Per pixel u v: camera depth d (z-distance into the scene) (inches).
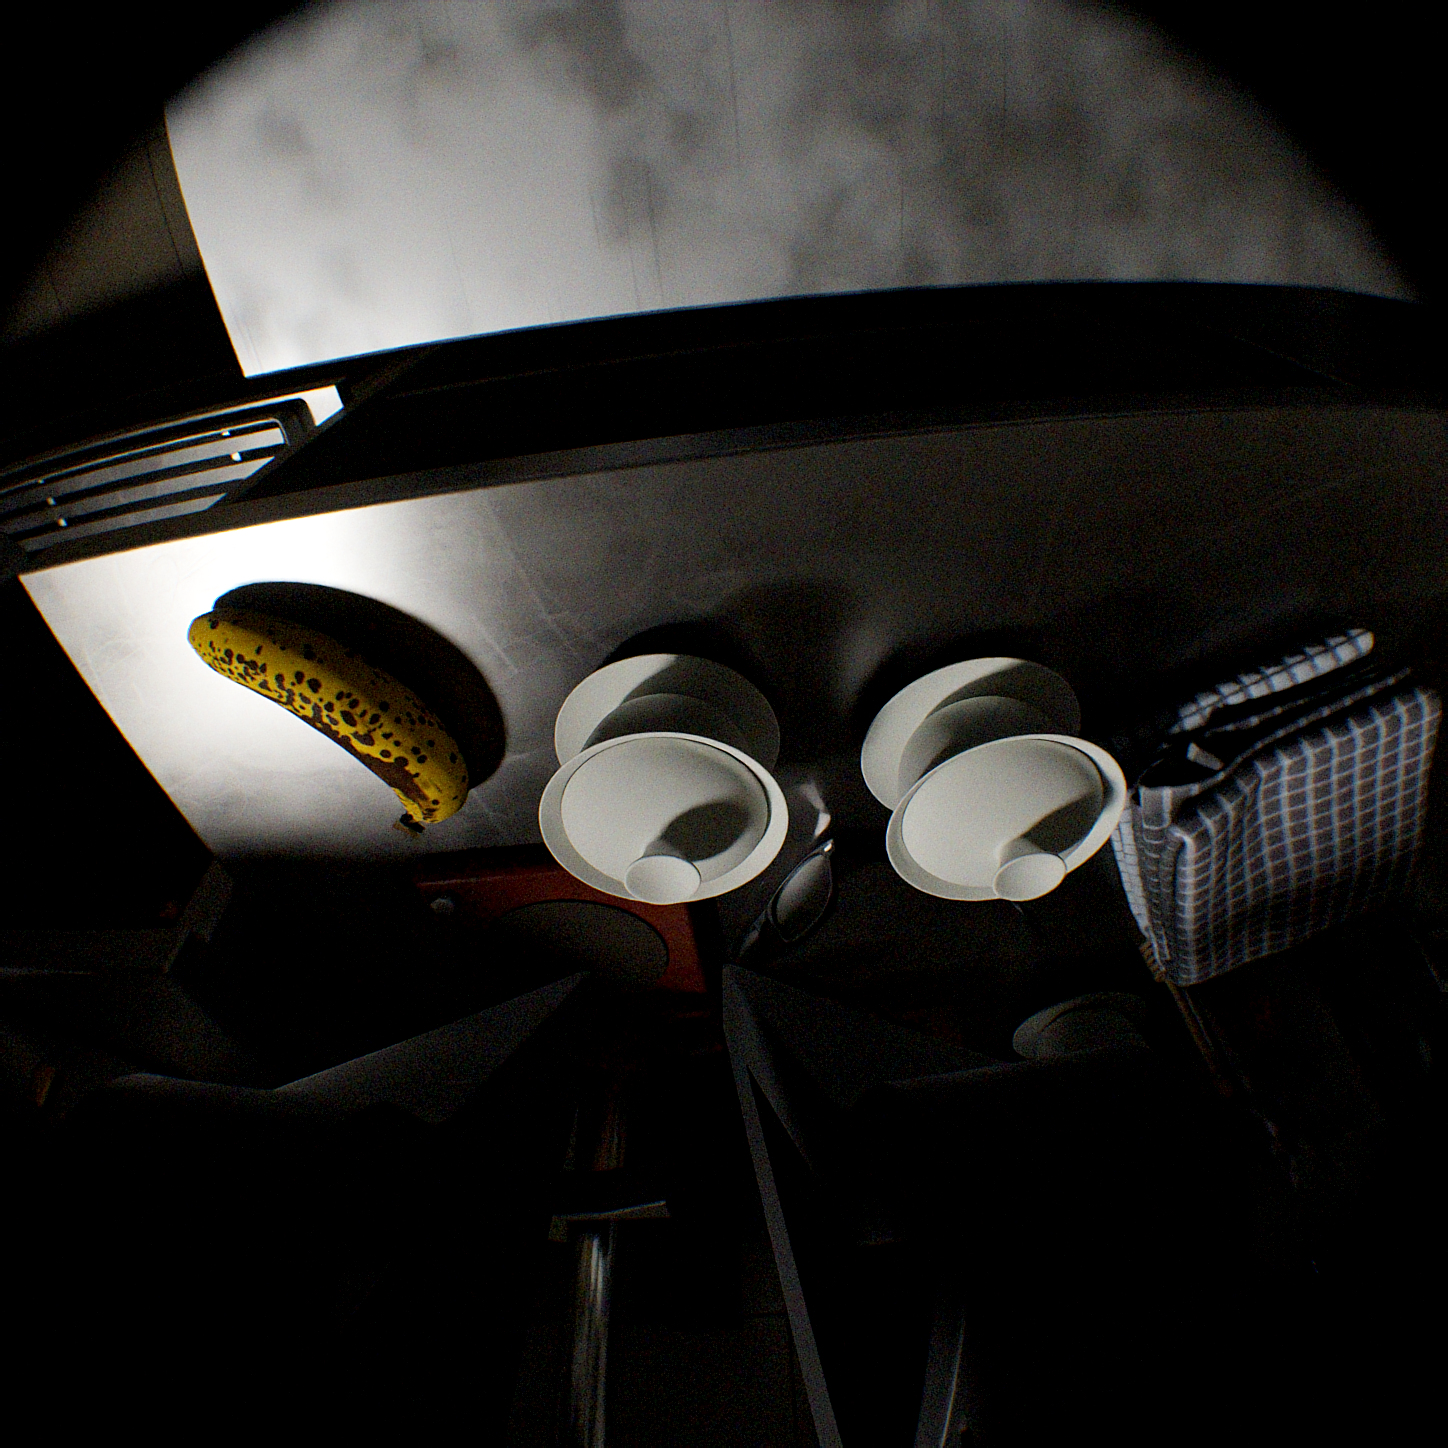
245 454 23.74
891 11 8.02
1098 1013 19.00
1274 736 11.42
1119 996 19.25
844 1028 3.00
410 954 17.76
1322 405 9.82
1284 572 11.56
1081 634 12.29
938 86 8.60
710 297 10.30
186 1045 15.51
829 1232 2.82
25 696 30.00
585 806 10.70
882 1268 2.68
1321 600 11.92
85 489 24.03
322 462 20.34
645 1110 20.80
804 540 11.07
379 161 8.94
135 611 11.41
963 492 10.65
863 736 13.61
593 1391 12.26
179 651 11.95
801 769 14.11
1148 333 19.47
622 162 9.15
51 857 37.18
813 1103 2.47
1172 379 18.51
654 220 9.63
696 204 9.52
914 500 10.71
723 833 10.89
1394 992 18.84
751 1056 3.51
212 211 9.09
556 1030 3.45
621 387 24.72
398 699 11.52
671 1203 14.37
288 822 14.69
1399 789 11.58
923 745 11.73
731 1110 22.08
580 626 11.93
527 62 8.32
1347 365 13.57
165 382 40.67
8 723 30.96
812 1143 2.48
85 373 39.70
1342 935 19.12
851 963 18.46
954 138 9.01
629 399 24.98
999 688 12.44
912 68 8.47
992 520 10.94
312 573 11.15
